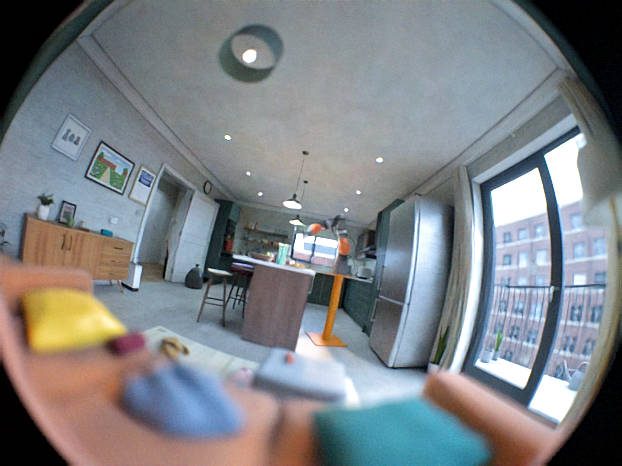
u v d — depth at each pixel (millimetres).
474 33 381
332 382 770
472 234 1420
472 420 224
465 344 1318
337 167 2837
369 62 1021
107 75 753
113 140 1331
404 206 2069
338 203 4389
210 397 326
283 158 2865
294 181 3667
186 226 3376
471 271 1341
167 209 4657
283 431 359
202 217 3837
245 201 5640
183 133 2329
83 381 171
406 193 3089
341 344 2158
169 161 2546
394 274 2021
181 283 3359
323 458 234
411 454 175
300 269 1880
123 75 934
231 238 4715
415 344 1568
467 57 603
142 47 694
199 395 323
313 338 2240
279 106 1740
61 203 825
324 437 285
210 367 1083
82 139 870
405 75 1034
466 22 337
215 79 1345
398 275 1916
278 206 5579
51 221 666
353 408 380
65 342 191
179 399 269
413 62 883
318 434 307
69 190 904
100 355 308
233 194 5155
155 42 703
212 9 558
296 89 1472
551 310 527
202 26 701
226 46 745
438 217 1782
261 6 604
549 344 433
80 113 693
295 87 1447
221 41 898
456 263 1578
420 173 2373
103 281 1556
